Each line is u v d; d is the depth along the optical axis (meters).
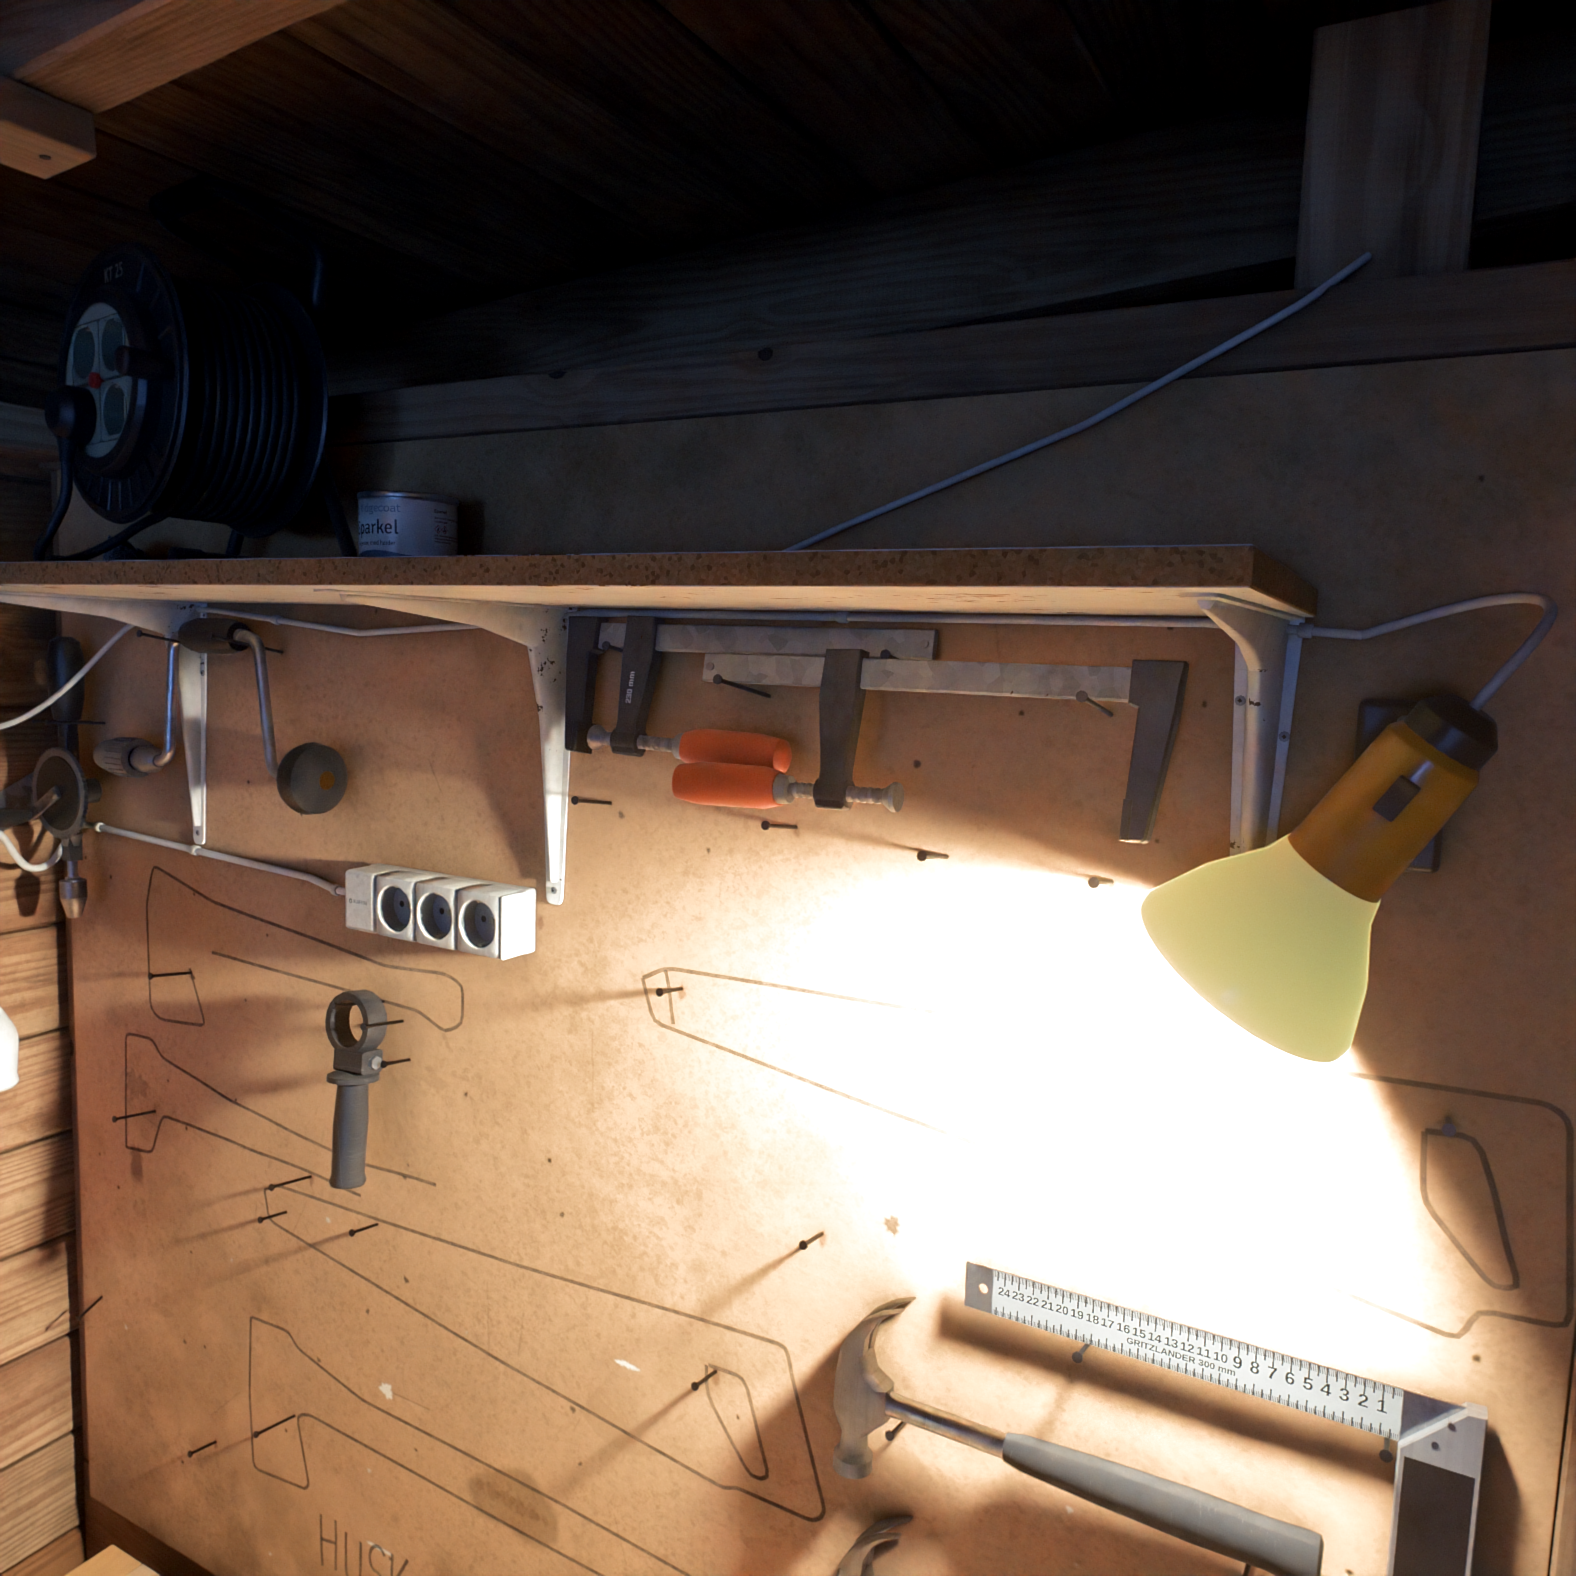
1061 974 0.775
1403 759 0.562
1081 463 0.743
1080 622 0.745
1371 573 0.668
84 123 0.631
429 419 1.009
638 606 0.873
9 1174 1.328
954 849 0.805
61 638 1.230
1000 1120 0.804
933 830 0.811
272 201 1.042
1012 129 0.953
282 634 1.120
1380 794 0.568
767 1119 0.896
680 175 1.014
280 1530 1.230
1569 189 0.826
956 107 0.914
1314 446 0.677
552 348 1.269
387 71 0.834
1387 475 0.661
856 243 1.089
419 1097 1.078
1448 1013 0.667
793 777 0.796
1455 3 0.653
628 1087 0.959
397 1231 1.107
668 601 0.765
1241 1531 0.719
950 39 0.819
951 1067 0.818
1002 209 1.021
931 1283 0.839
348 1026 1.090
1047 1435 0.805
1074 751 0.759
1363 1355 0.703
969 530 0.782
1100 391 0.733
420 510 0.920
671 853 0.920
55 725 1.333
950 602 0.651
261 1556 1.250
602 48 0.814
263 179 0.995
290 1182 1.139
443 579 0.657
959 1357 0.833
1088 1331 0.772
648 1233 0.961
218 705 1.174
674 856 0.919
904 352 0.795
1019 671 0.722
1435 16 0.658
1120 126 0.954
